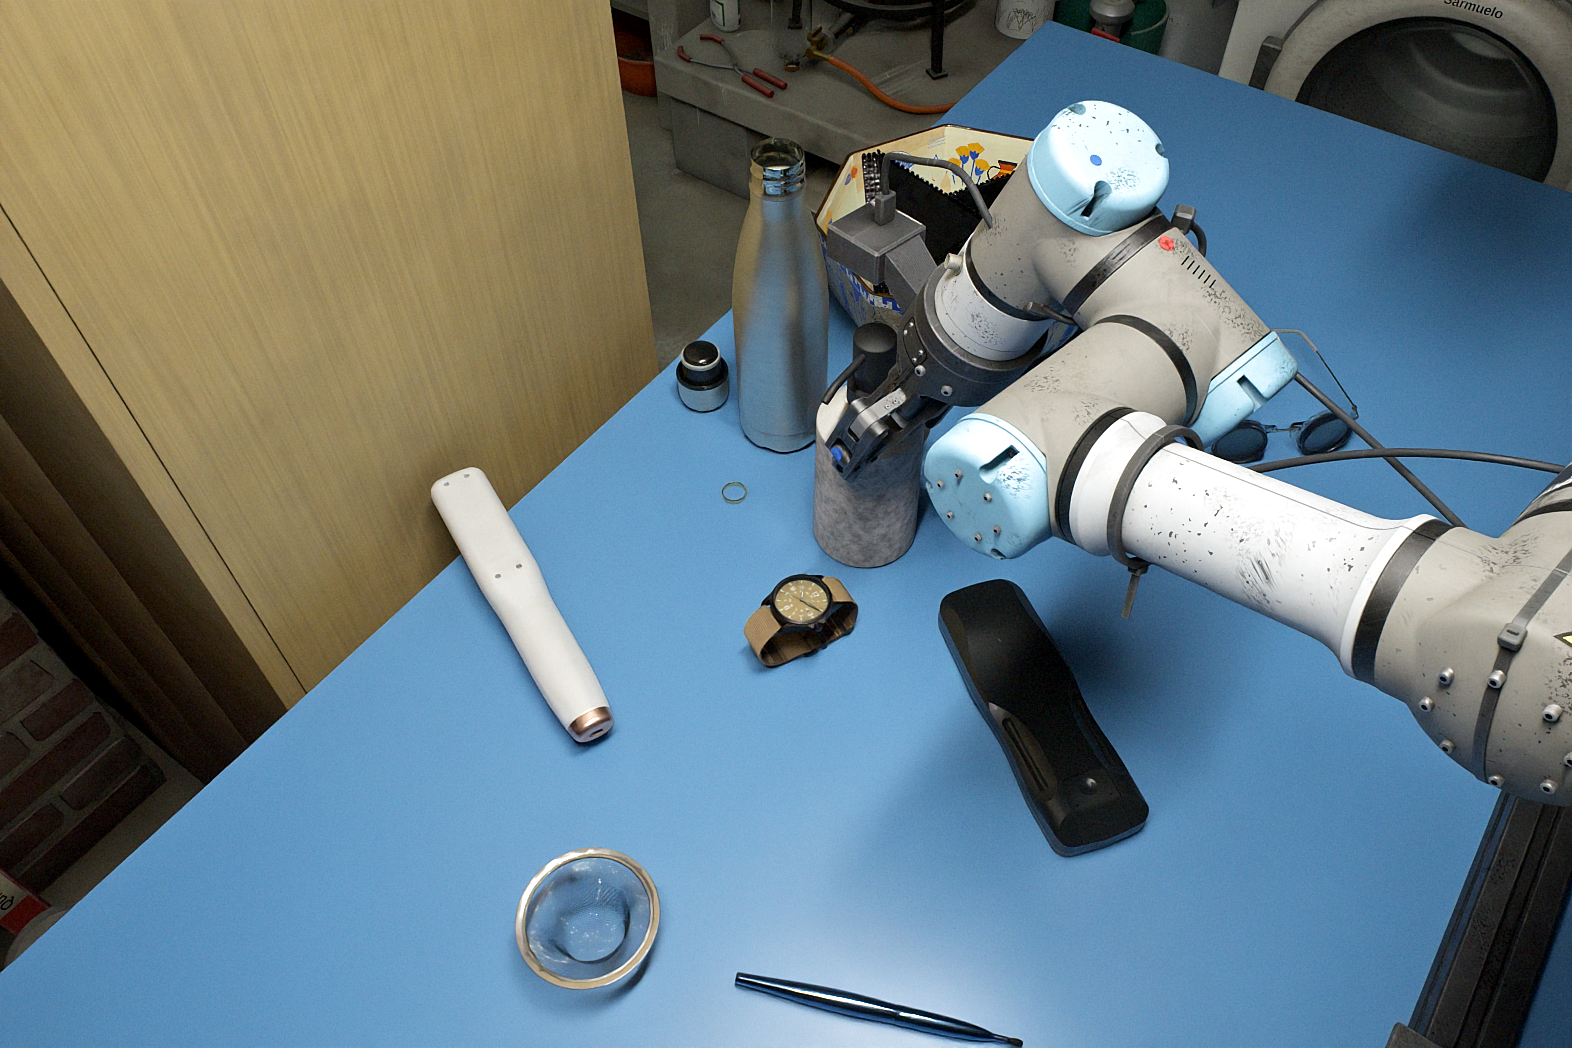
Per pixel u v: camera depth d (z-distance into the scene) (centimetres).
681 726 81.4
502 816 77.6
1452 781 77.8
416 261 80.5
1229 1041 68.3
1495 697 37.3
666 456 96.4
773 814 77.3
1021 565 89.1
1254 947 71.5
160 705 141.5
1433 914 72.5
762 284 83.1
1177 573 48.1
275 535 81.3
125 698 161.8
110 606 111.4
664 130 278.3
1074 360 53.4
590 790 78.6
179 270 66.2
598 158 91.2
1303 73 172.5
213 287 68.5
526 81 81.3
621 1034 69.2
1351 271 108.5
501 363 92.8
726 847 76.0
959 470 51.4
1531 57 154.2
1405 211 113.6
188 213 65.1
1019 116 124.3
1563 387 99.2
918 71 240.9
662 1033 69.2
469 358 89.4
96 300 63.0
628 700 82.7
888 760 79.5
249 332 71.9
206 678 105.0
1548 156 161.6
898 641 85.2
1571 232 111.3
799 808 77.5
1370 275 108.1
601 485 94.7
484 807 78.0
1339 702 81.5
